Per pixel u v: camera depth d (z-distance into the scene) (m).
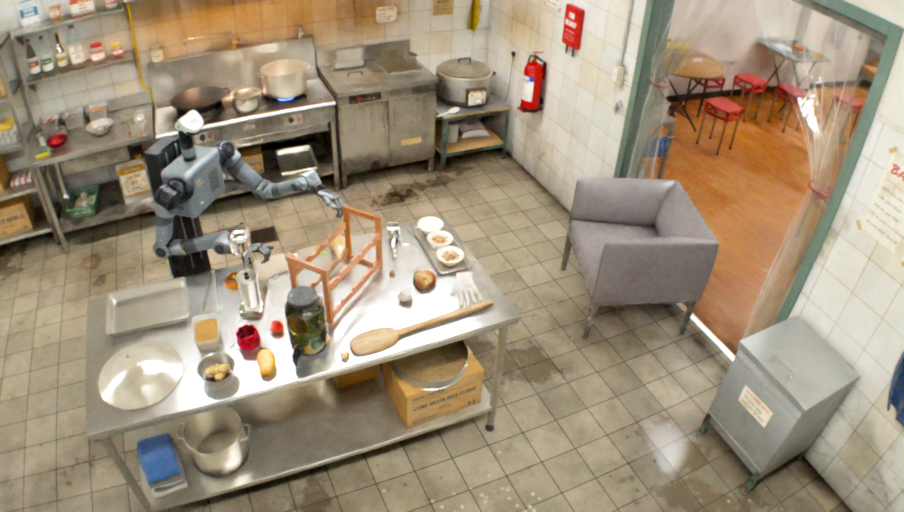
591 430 3.148
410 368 2.856
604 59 3.864
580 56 4.096
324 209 4.644
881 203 2.286
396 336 2.463
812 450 2.926
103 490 2.682
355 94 4.385
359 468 2.922
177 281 2.648
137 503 2.653
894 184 2.202
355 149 4.691
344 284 2.727
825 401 2.486
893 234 2.260
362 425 2.887
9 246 4.160
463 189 4.932
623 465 2.976
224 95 4.144
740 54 6.635
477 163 5.271
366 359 2.388
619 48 3.694
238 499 2.735
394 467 2.938
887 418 2.438
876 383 2.479
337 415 2.925
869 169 2.307
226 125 4.078
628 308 3.902
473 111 4.930
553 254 4.314
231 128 4.140
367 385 3.081
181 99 4.186
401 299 2.633
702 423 3.088
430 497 2.815
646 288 3.427
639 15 3.434
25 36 3.589
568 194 4.699
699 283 3.431
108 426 2.046
